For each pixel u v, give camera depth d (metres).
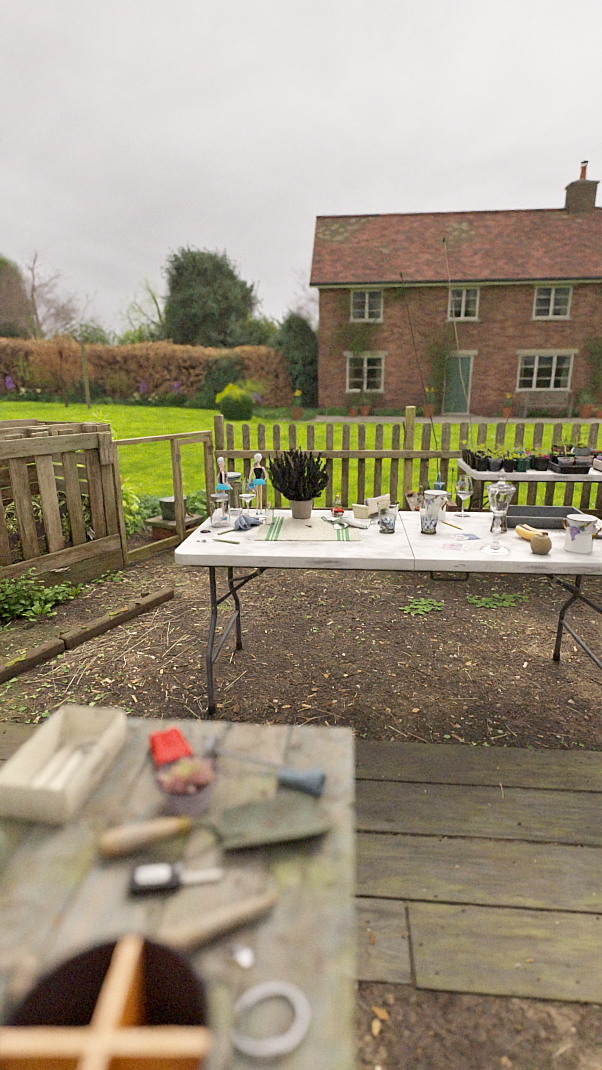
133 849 0.717
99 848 0.717
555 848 1.694
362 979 1.330
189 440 4.665
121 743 0.931
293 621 3.287
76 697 2.515
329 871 0.702
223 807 0.808
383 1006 1.272
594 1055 1.176
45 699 2.495
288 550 2.149
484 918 1.477
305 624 3.251
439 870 1.620
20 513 3.438
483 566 2.028
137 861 0.718
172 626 3.239
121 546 4.190
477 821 1.799
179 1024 0.463
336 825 0.774
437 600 3.590
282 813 0.780
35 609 3.331
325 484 2.581
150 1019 0.475
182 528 4.736
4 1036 0.392
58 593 3.555
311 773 0.827
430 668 2.753
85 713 0.952
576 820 1.801
